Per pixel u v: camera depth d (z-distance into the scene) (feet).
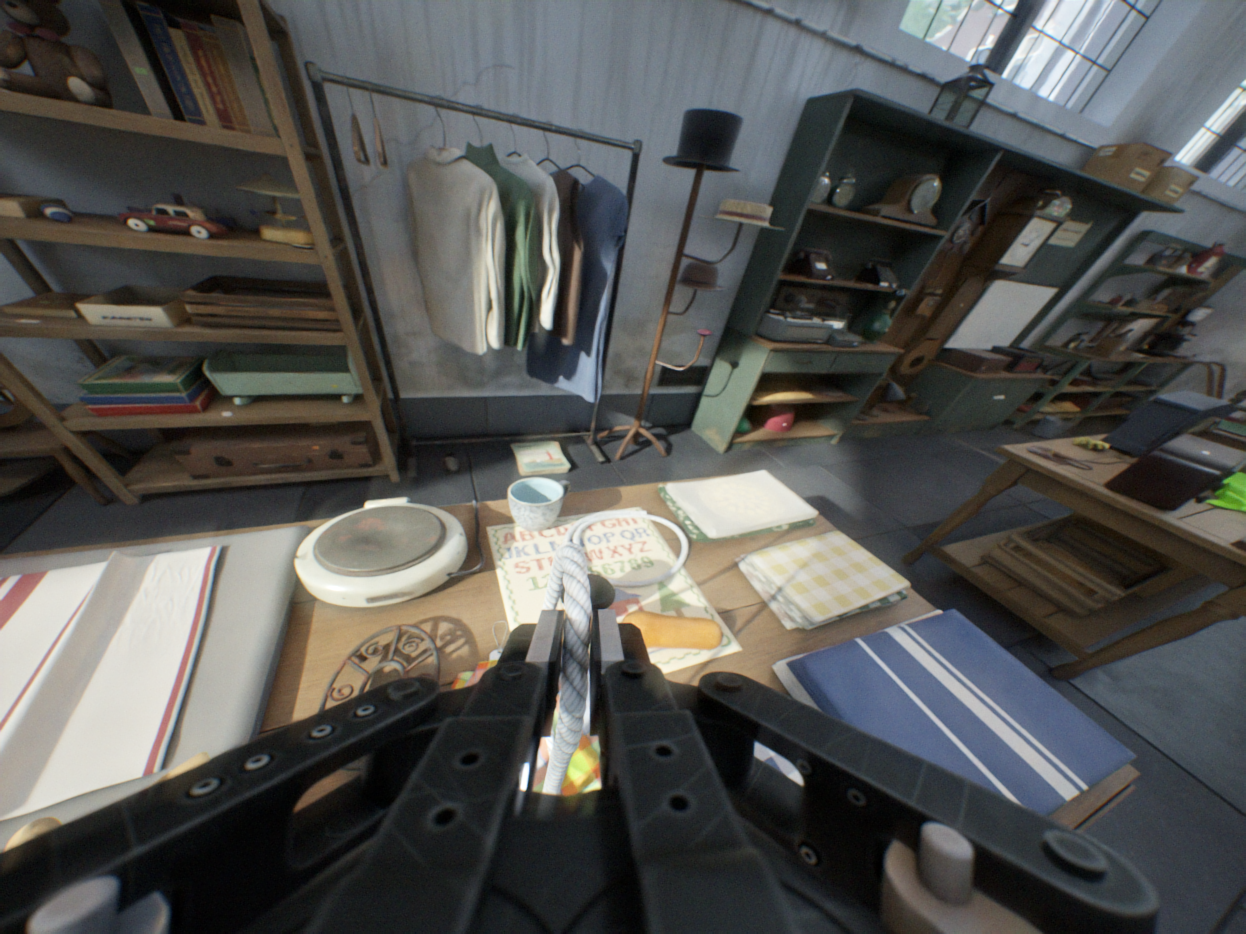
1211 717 4.443
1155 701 4.521
